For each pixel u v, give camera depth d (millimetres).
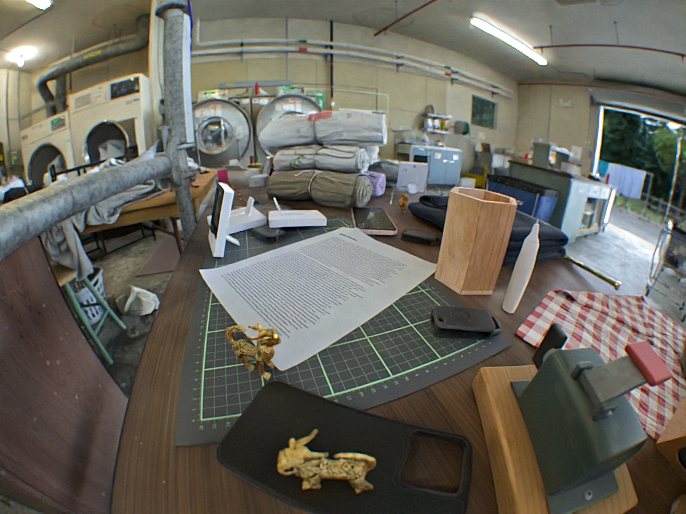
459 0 2174
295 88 2570
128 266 1937
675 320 168
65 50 1902
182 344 220
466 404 161
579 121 3781
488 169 5786
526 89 4881
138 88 1996
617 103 2538
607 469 54
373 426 143
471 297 288
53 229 593
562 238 369
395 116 4647
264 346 179
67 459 321
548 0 1368
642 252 2214
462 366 193
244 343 191
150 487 98
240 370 196
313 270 349
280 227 512
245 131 2528
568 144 4288
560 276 324
